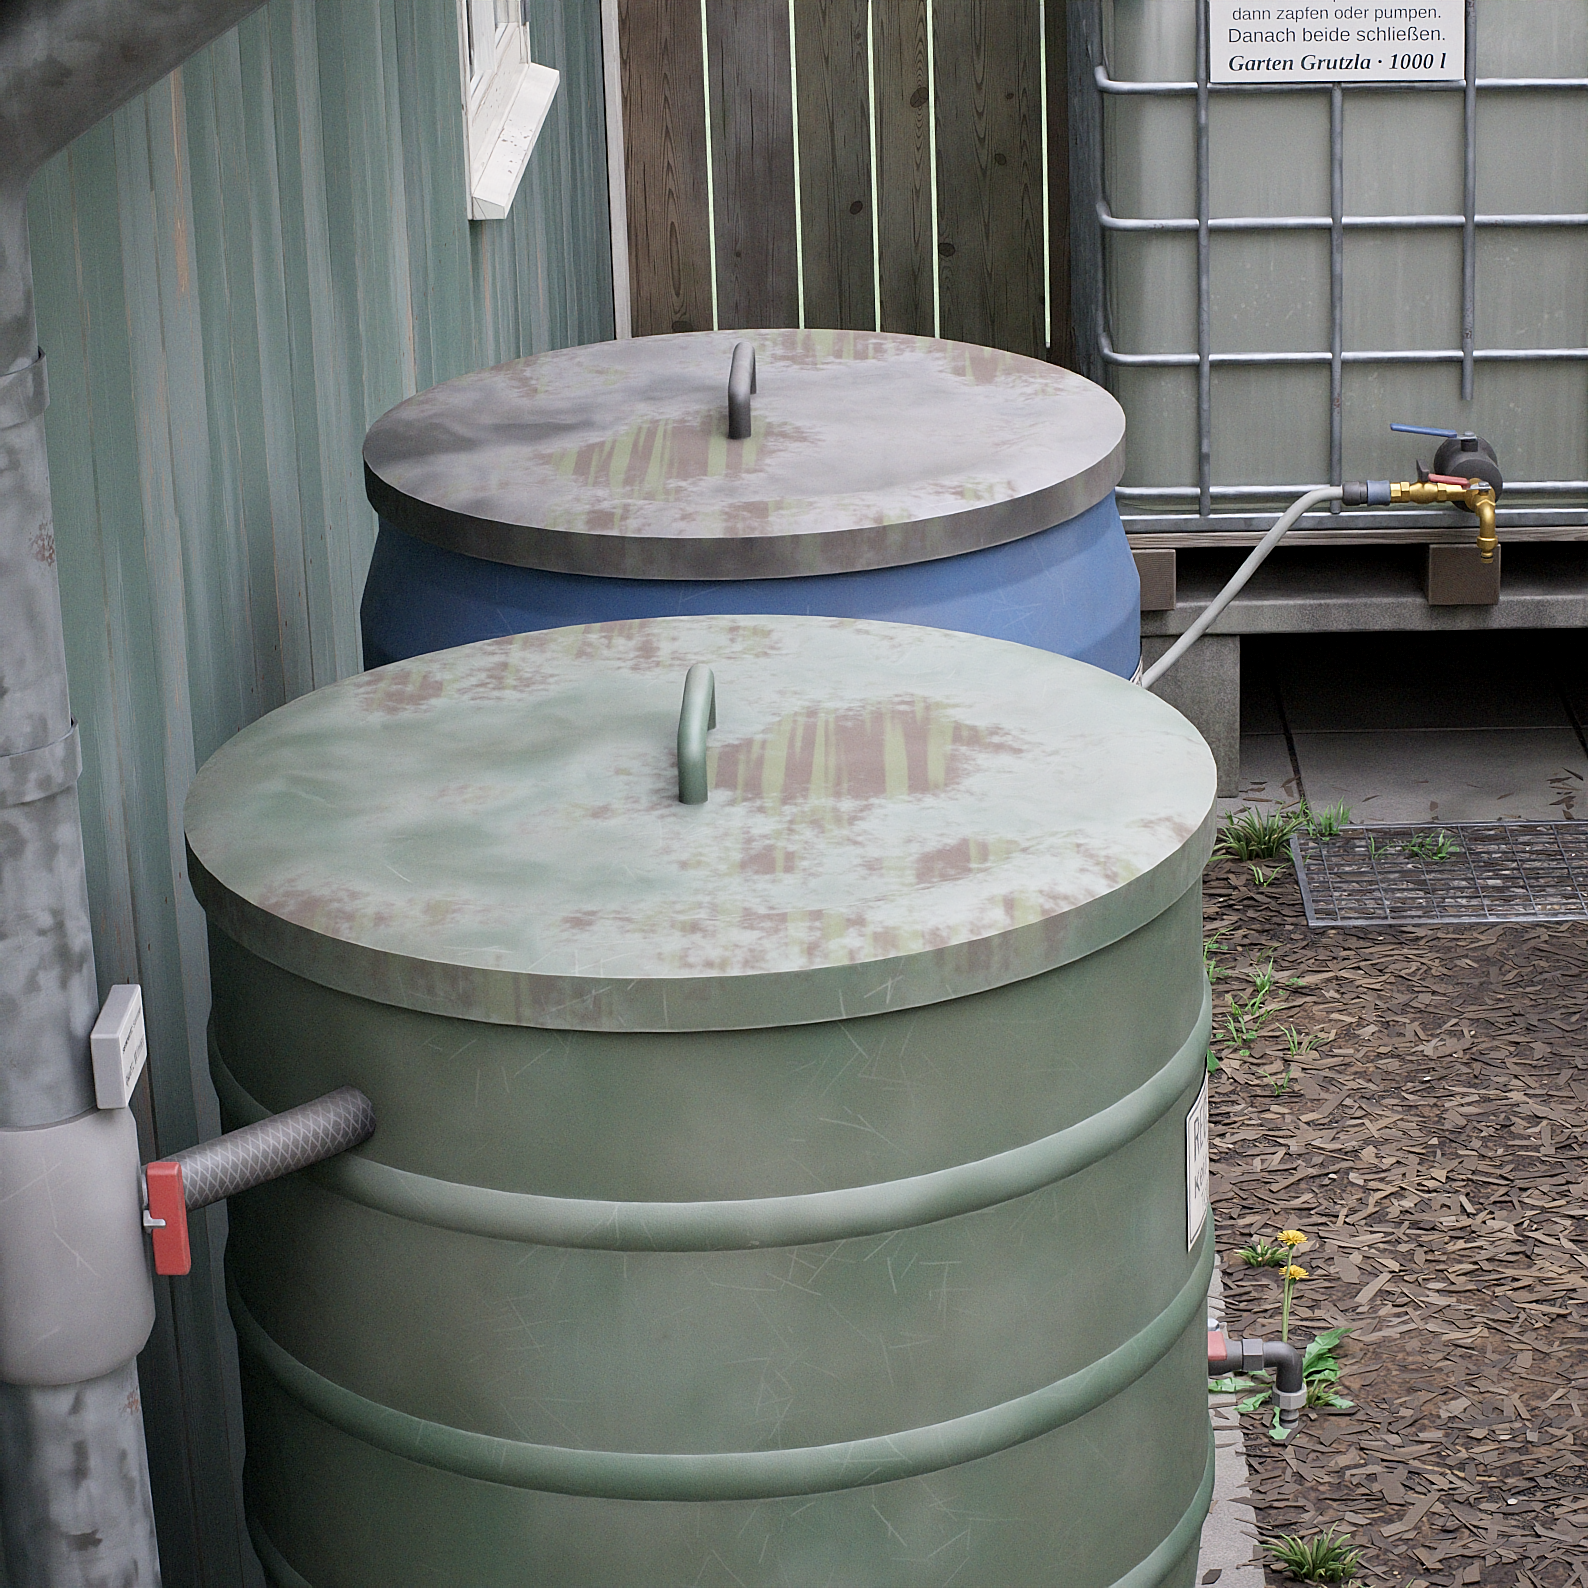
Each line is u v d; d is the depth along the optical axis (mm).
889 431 3086
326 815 2399
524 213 5432
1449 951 5527
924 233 6986
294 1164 2238
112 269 2654
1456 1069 5178
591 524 2906
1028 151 6932
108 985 2609
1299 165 5712
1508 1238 4746
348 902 2266
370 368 3896
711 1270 2240
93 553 2589
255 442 3227
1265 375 5819
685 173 6962
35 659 1993
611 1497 2291
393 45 4110
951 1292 2278
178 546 2886
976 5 6848
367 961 2228
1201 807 2371
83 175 2562
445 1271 2279
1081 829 2328
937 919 2218
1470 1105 5083
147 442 2773
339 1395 2358
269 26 3320
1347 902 5694
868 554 2897
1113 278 5862
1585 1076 5147
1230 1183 4912
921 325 7042
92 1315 2096
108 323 2640
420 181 4314
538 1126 2225
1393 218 5715
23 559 1973
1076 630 3021
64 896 2039
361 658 3806
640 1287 2245
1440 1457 4296
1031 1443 2339
